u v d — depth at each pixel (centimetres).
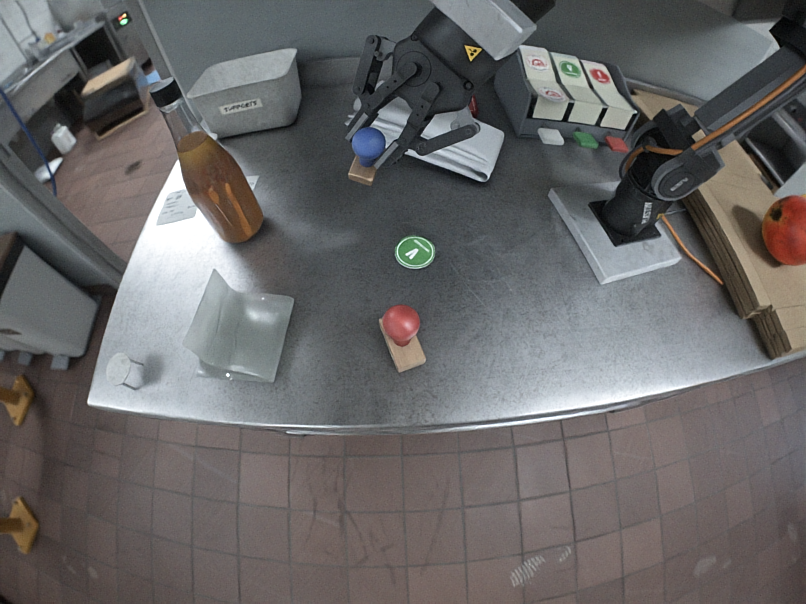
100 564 77.1
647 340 34.7
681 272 39.5
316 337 35.1
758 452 98.4
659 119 28.4
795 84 13.7
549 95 44.5
